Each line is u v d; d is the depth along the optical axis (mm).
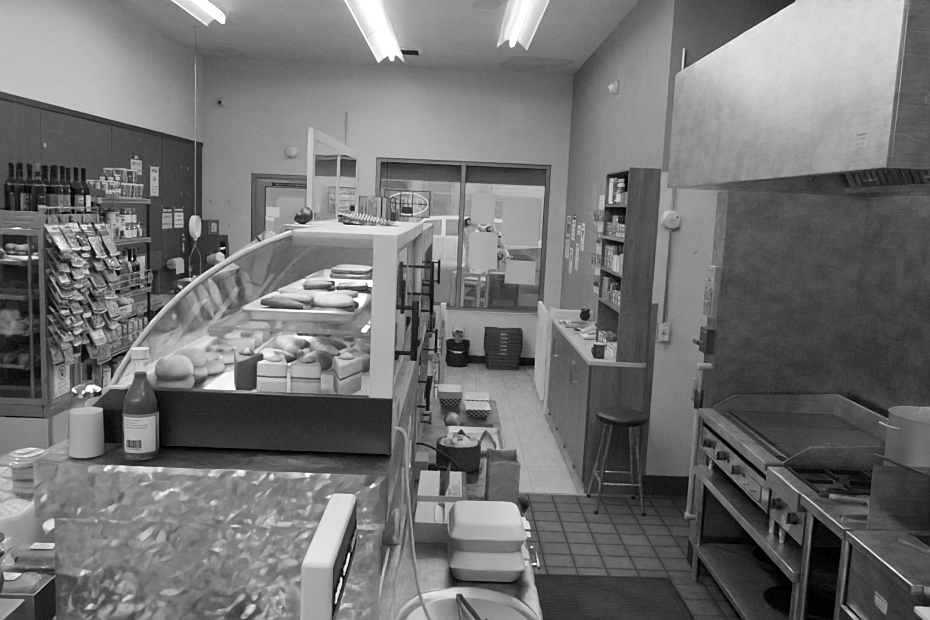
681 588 4158
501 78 9504
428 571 2176
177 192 8774
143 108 7733
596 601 3958
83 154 6537
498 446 3348
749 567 3967
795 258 4114
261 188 9716
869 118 2097
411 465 2804
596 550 4580
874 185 3827
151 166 7998
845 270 4125
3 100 5360
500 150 9611
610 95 7117
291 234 1543
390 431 1587
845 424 3962
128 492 1482
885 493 2592
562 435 6505
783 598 3651
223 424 1581
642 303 5344
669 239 5248
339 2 6575
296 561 1513
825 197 4076
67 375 4965
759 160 2850
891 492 2592
